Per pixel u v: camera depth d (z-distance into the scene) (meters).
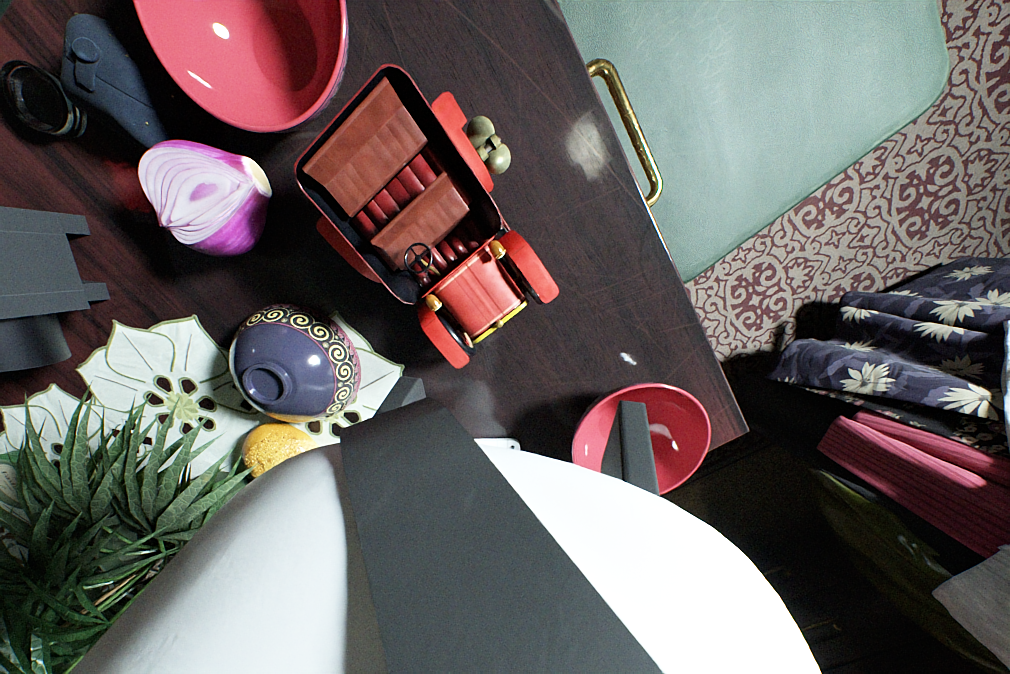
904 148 0.734
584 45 0.364
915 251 0.812
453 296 0.242
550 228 0.276
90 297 0.286
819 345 0.690
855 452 0.575
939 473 0.471
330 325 0.298
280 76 0.233
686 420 0.301
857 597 0.865
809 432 0.704
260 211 0.239
